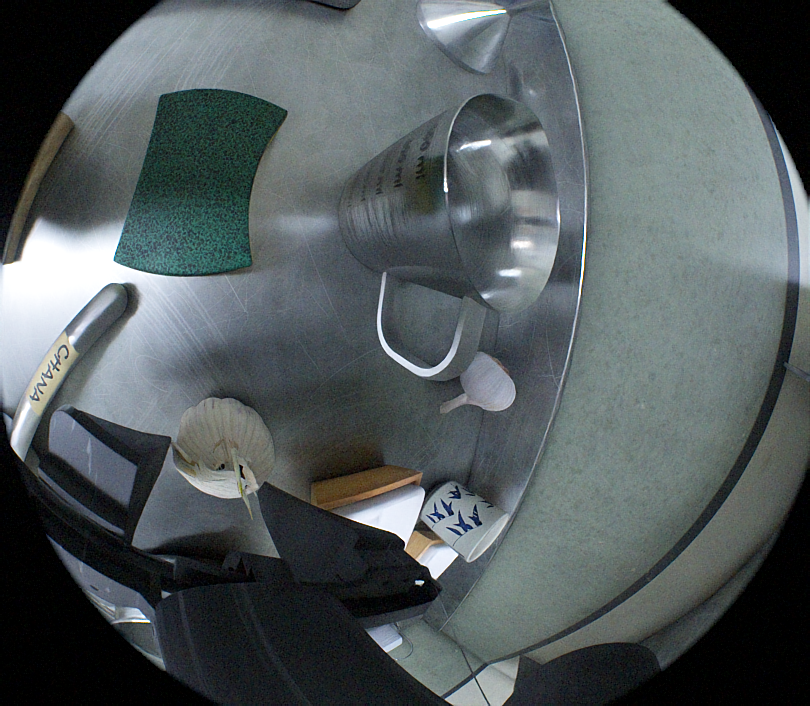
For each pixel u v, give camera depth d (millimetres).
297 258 137
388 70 129
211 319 113
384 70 127
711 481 109
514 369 279
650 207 154
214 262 88
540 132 104
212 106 61
